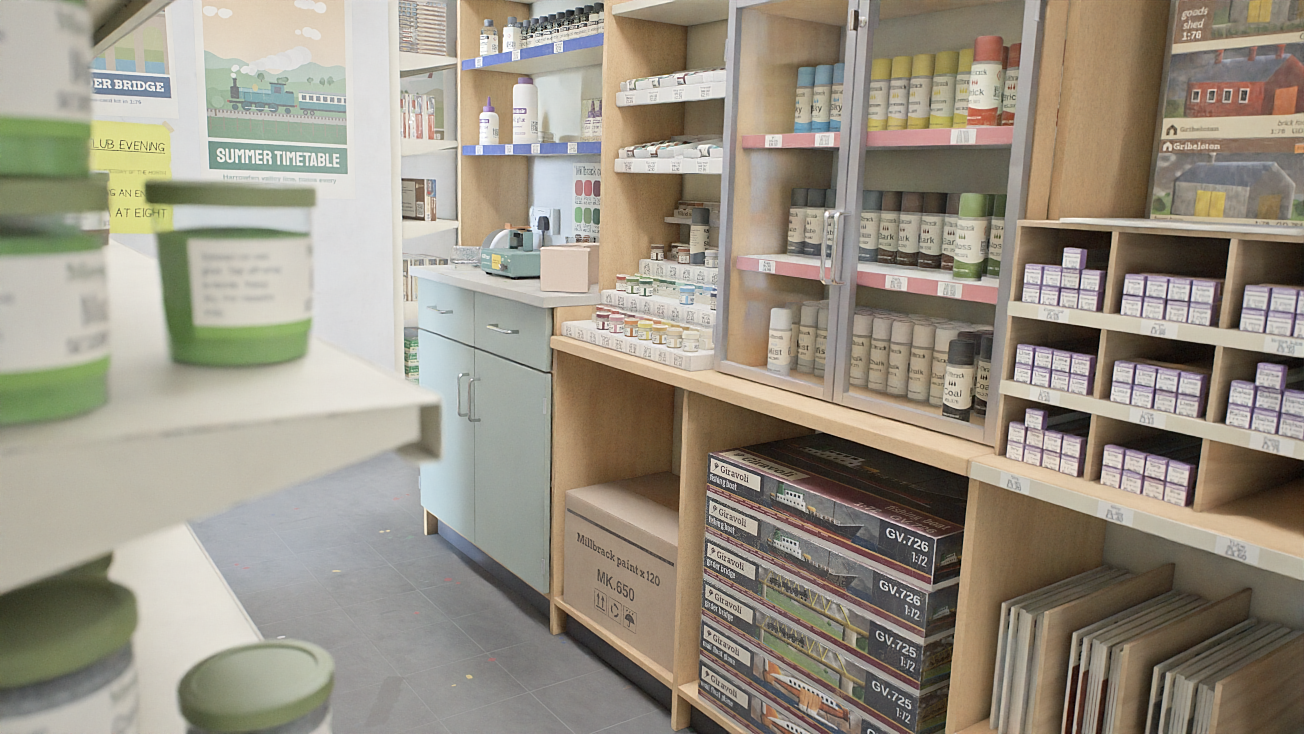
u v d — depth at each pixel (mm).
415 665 2373
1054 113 1407
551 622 2553
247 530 3229
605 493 2439
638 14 2324
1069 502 1280
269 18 3715
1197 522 1161
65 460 361
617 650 2369
